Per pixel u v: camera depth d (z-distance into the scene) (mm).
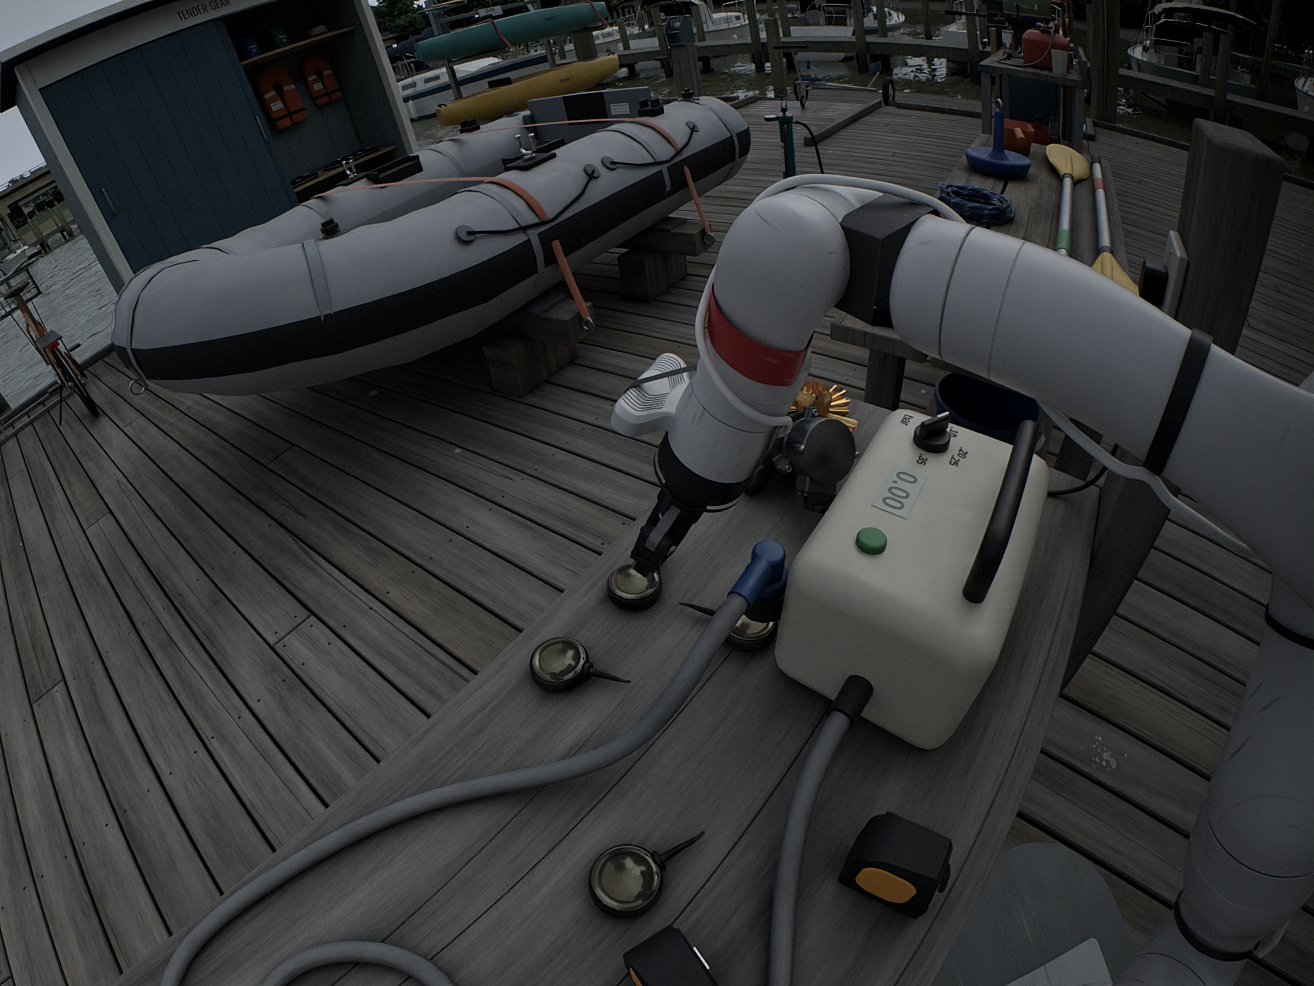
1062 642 395
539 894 443
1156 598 808
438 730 585
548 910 431
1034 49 1521
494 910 444
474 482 1877
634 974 333
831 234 251
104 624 1968
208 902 1153
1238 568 704
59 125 3139
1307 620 104
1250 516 105
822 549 406
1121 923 372
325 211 2456
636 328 2262
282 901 500
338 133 4951
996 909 479
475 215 1656
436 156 2671
